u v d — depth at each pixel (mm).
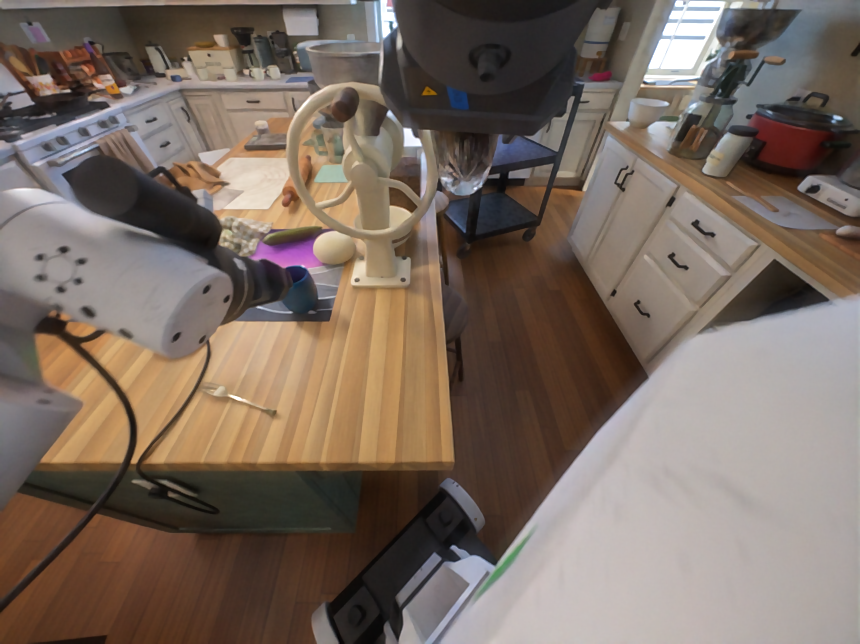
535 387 1575
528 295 2061
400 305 717
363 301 726
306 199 567
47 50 2134
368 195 619
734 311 1184
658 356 1456
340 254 791
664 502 50
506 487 1253
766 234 961
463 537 999
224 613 994
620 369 1652
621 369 1652
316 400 548
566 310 1963
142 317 172
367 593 873
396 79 187
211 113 2710
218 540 1129
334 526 978
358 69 447
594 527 52
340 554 1101
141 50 2842
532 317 1920
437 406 540
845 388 52
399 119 206
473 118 191
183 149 2603
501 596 65
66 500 717
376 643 833
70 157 1654
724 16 1335
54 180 1630
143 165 2087
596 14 2475
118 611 996
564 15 97
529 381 1600
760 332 74
